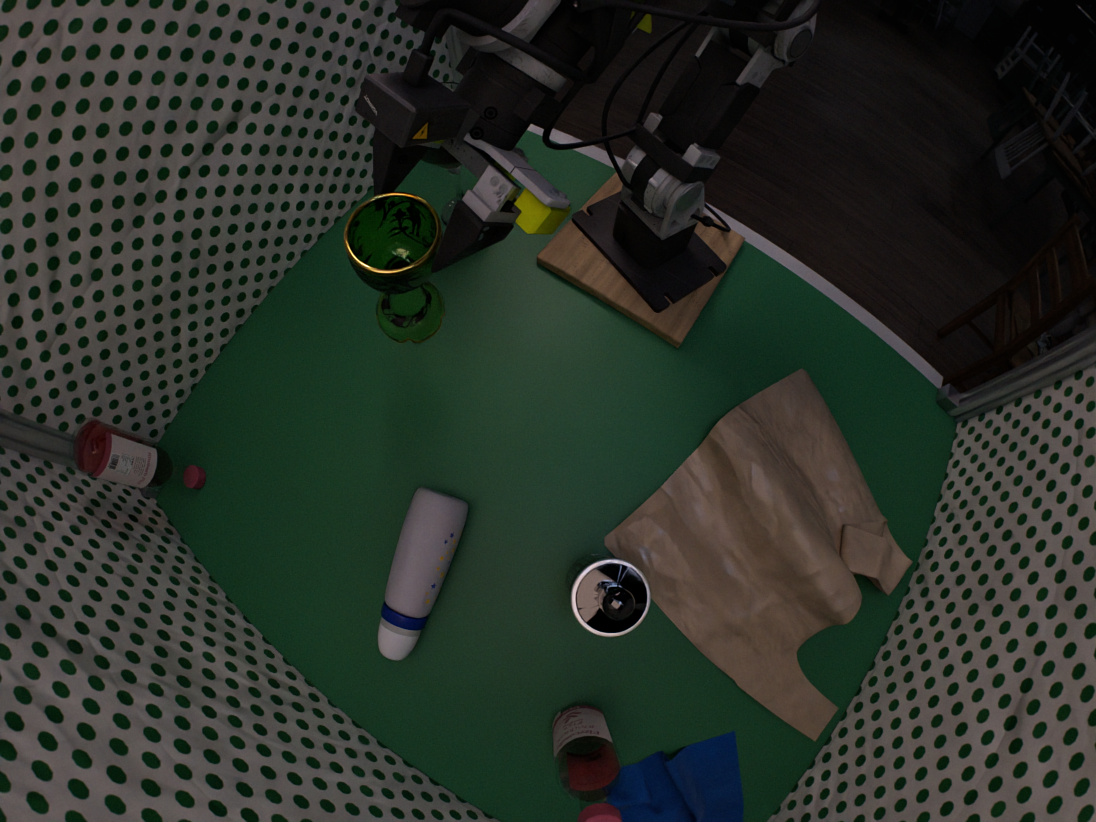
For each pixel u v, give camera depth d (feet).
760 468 1.396
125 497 1.304
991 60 10.146
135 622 0.856
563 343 1.706
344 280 1.806
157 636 0.894
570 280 1.768
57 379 0.961
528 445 1.590
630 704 1.318
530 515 1.517
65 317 0.905
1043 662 0.560
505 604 1.428
